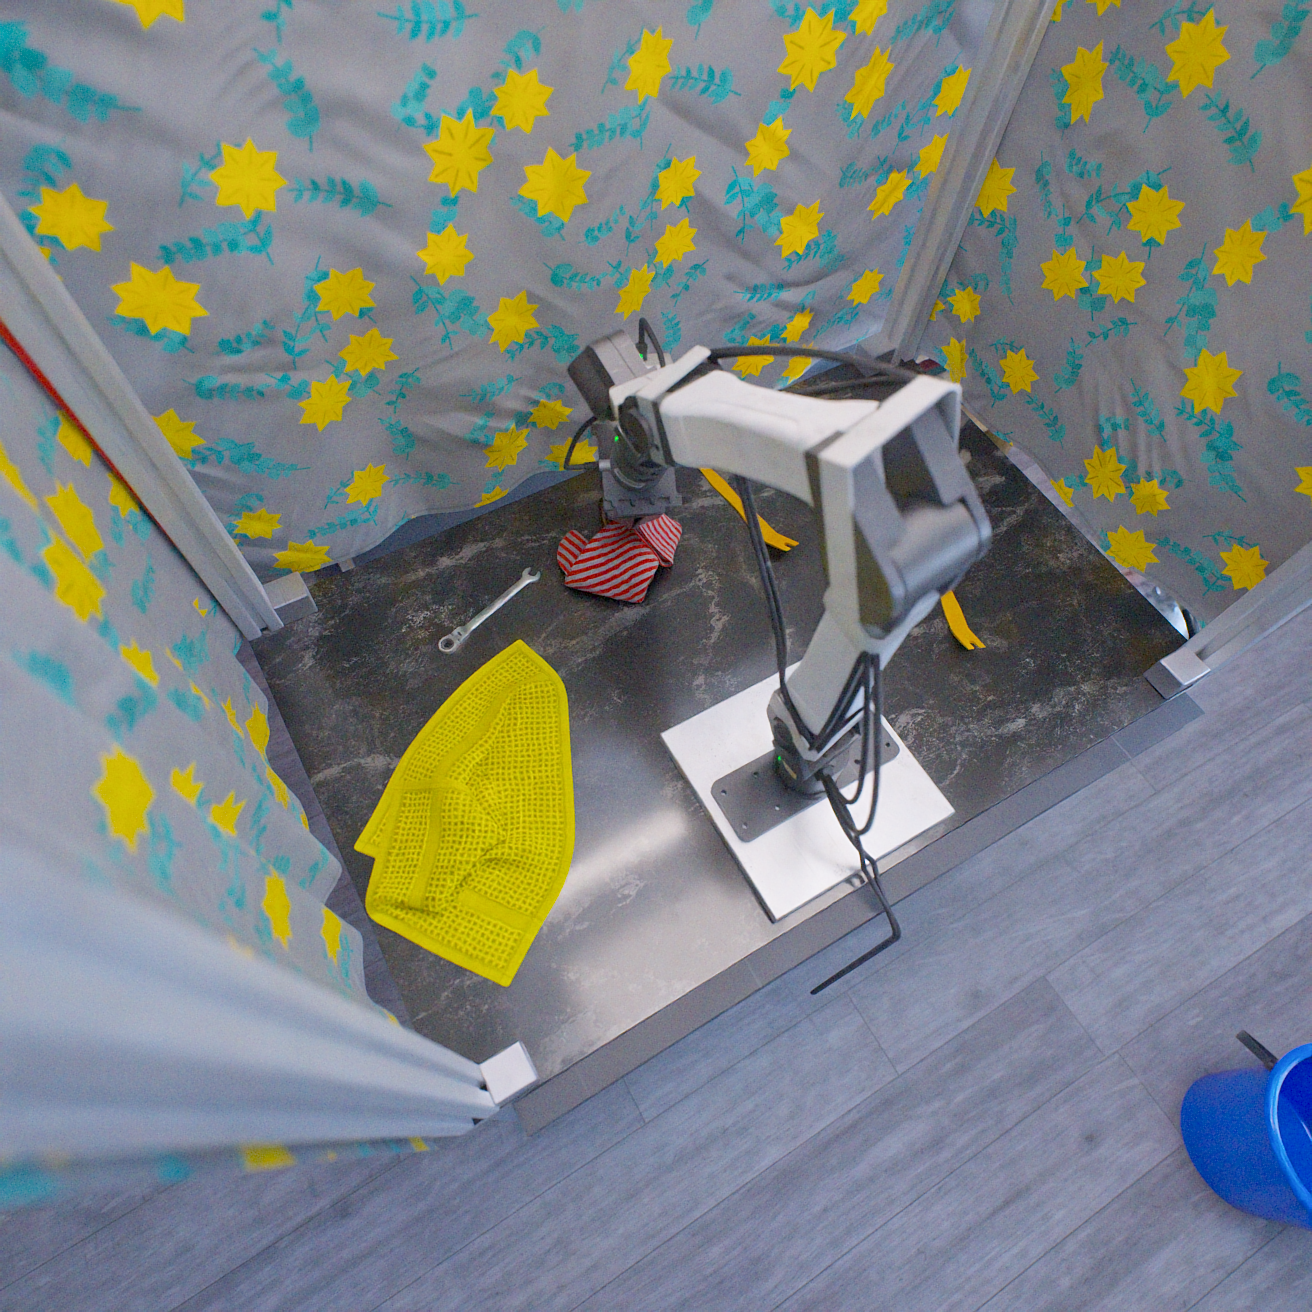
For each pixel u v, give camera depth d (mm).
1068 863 1737
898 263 1133
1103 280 938
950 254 1070
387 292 787
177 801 492
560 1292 1388
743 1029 1571
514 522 1063
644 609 1013
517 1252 1408
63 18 536
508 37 670
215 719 695
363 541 1018
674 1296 1391
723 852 884
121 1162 277
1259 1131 1337
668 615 1011
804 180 915
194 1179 1439
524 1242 1415
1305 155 742
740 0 745
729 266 971
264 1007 285
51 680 428
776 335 1090
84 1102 203
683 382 700
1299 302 782
